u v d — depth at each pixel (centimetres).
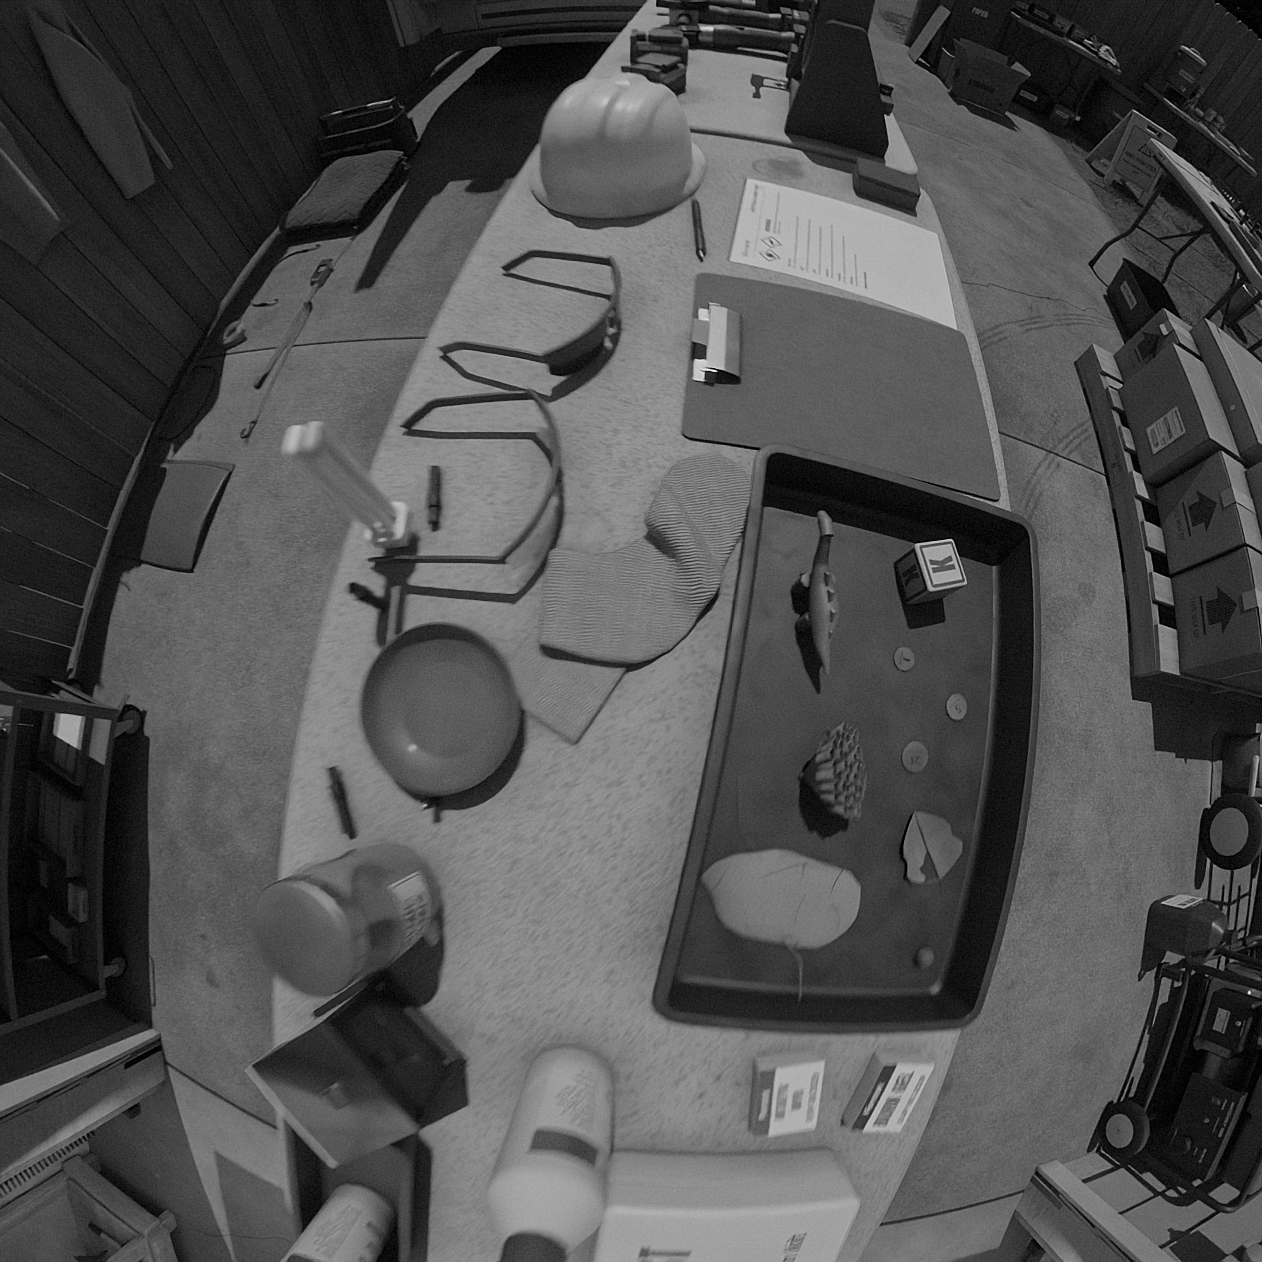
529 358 41.3
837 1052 31.2
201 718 112.0
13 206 45.1
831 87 46.3
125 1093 68.9
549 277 47.7
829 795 31.4
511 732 34.7
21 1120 34.7
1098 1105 77.7
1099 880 96.8
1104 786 102.7
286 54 104.0
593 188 46.9
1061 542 118.3
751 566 34.8
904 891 33.8
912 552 36.2
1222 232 69.4
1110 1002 87.1
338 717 38.0
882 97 46.5
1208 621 86.5
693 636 38.9
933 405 43.2
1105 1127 71.8
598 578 38.6
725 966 33.1
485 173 158.6
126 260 94.5
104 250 84.6
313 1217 24.1
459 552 40.8
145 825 105.1
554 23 150.1
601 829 36.0
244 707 112.5
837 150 55.5
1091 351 123.4
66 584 108.5
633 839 35.8
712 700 37.9
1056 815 102.0
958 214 153.6
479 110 176.9
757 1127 28.0
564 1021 32.6
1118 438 115.5
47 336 78.6
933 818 34.3
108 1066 66.9
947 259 49.3
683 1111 30.4
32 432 84.1
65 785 94.7
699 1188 24.7
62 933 83.6
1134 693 107.9
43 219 54.4
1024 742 32.1
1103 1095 78.4
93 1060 64.0
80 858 89.3
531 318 46.3
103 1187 59.4
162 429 134.9
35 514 92.1
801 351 44.5
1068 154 187.8
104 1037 75.4
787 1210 21.8
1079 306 142.8
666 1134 29.9
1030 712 32.2
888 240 49.6
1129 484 112.0
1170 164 79.0
